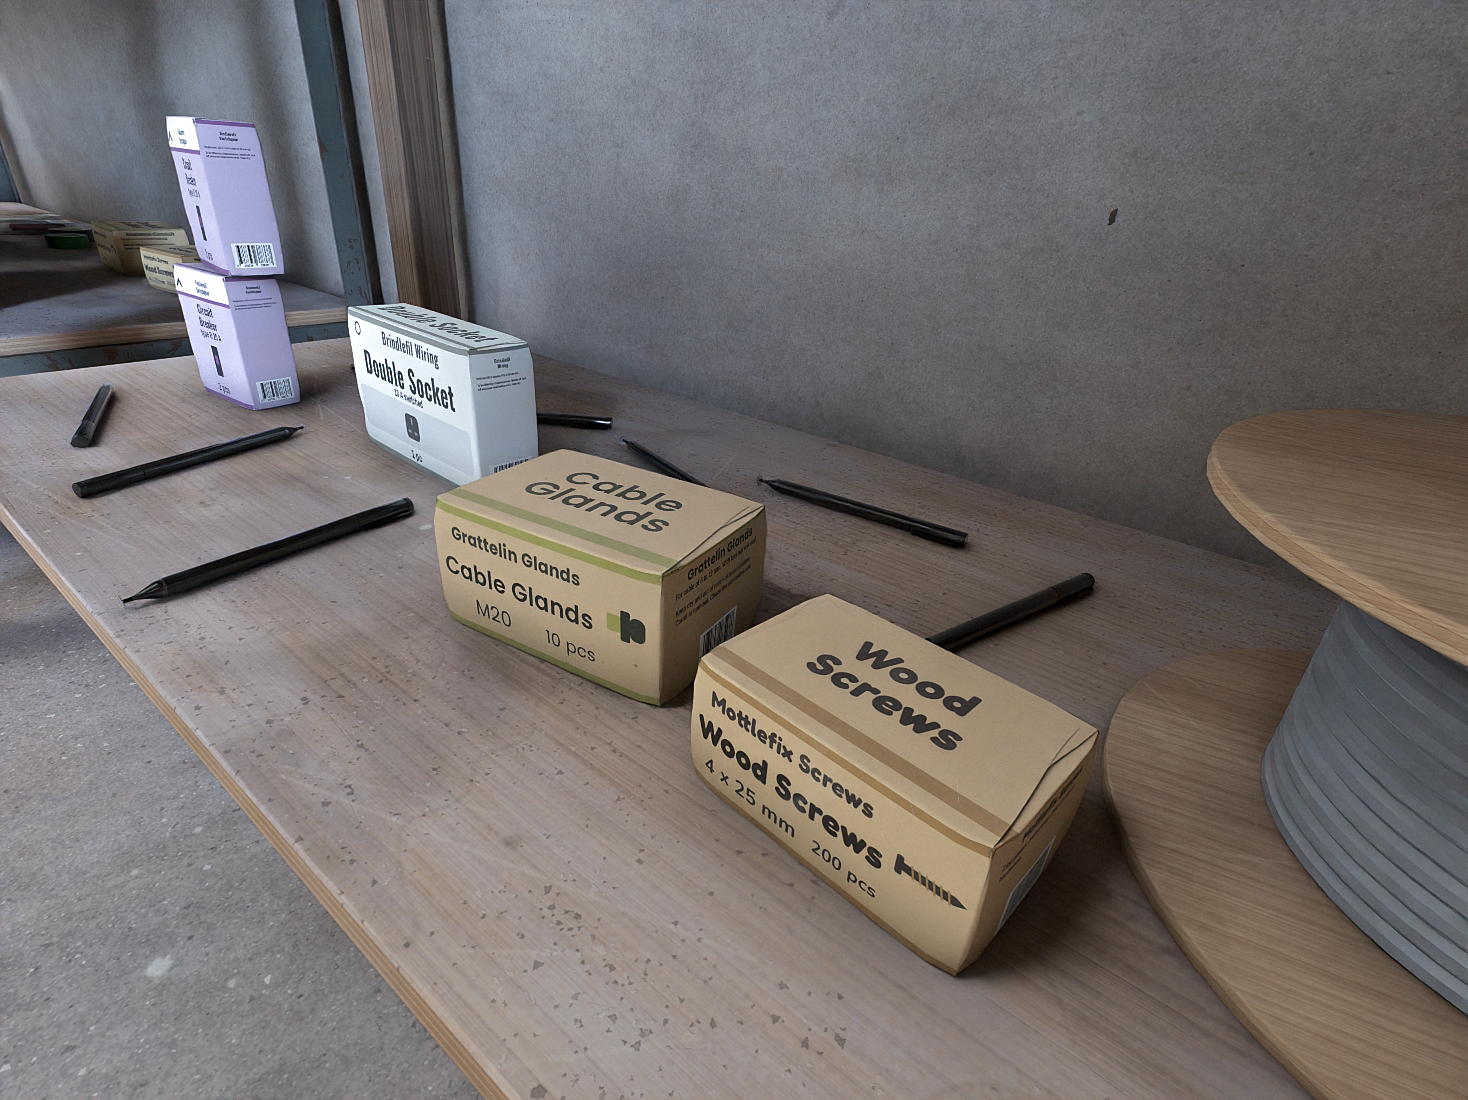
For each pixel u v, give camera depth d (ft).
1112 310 1.533
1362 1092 0.568
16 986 1.240
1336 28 1.205
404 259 2.623
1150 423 1.557
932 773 0.648
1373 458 0.765
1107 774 0.865
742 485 1.643
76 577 1.142
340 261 3.046
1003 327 1.678
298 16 2.669
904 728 0.698
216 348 1.869
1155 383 1.526
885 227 1.773
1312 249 1.311
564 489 1.067
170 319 2.729
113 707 1.852
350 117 2.997
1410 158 1.200
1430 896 0.639
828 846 0.708
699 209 2.090
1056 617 1.219
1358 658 0.721
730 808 0.812
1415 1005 0.634
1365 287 1.284
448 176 2.734
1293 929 0.693
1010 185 1.577
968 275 1.690
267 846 1.516
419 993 0.617
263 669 0.973
